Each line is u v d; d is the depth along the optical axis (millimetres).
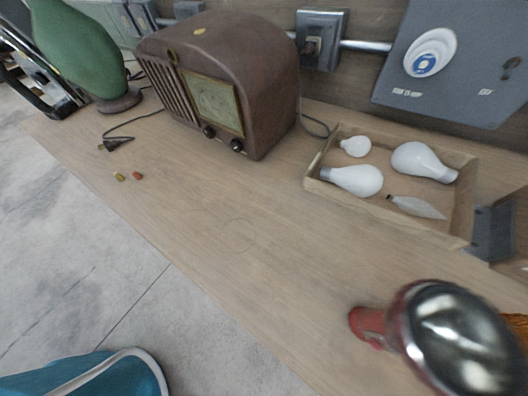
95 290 1164
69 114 603
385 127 429
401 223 279
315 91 497
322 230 307
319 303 251
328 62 391
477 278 249
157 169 425
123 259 1260
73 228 1440
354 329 221
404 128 421
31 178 1813
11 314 1134
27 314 1125
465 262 261
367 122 445
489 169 341
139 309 1081
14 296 1193
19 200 1664
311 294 258
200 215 346
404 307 116
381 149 388
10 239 1440
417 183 335
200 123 431
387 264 270
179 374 905
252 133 333
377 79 399
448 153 329
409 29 293
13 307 1155
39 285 1217
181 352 951
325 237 300
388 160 370
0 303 1177
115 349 985
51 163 1913
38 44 426
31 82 1064
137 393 748
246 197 359
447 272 257
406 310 114
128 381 732
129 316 1066
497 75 277
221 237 318
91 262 1270
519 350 99
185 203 365
